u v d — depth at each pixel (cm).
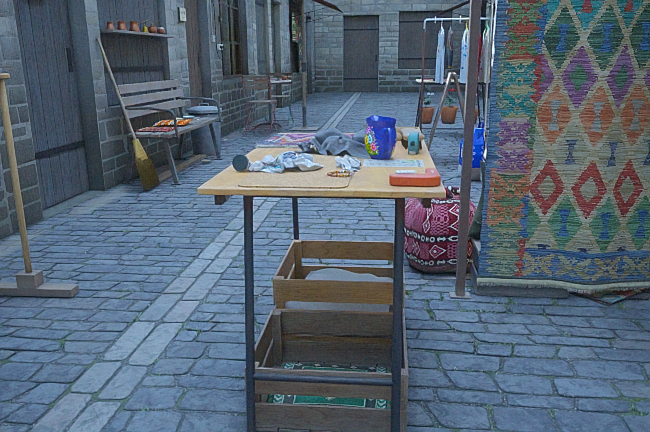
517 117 245.3
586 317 246.5
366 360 205.9
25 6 400.7
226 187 144.4
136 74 562.7
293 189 142.1
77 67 464.5
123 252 332.5
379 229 372.2
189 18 726.8
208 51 767.3
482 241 260.1
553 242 257.4
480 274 264.0
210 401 187.1
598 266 254.0
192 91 742.1
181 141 635.9
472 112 244.9
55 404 187.4
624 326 237.4
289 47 1376.0
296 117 1090.9
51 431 173.1
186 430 172.8
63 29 447.3
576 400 187.7
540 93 242.3
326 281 204.5
